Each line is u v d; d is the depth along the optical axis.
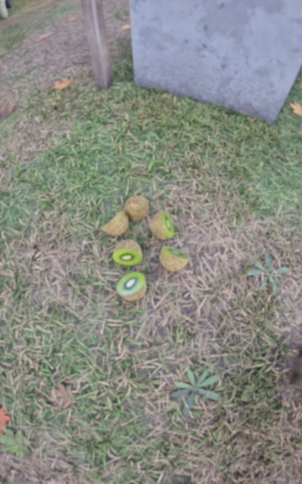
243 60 0.461
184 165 0.508
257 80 0.495
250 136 0.553
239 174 0.506
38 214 0.464
